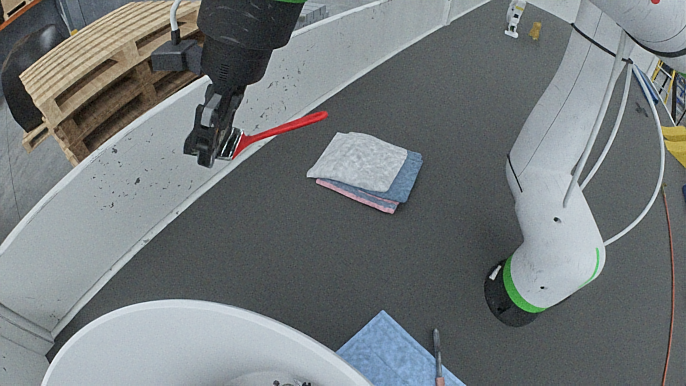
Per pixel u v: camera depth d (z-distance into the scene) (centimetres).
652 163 85.9
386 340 49.2
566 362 43.7
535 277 40.5
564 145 38.5
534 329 49.2
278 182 71.1
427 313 52.7
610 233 63.2
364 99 92.7
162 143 53.3
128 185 50.5
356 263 59.0
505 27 158.7
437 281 56.7
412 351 47.9
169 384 28.4
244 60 26.4
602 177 77.1
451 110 91.6
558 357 44.7
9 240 29.7
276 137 80.7
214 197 67.8
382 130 83.6
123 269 54.9
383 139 81.3
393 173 67.3
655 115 26.2
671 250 57.2
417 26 121.3
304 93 84.2
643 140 96.6
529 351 46.4
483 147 81.4
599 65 27.7
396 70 105.7
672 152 93.7
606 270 56.1
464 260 59.5
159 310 17.9
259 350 28.3
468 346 48.3
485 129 86.8
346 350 48.0
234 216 64.8
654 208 69.4
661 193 74.5
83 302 48.6
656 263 55.5
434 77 104.3
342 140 76.5
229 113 31.5
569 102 34.6
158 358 24.1
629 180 77.4
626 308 48.8
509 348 47.3
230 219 64.3
